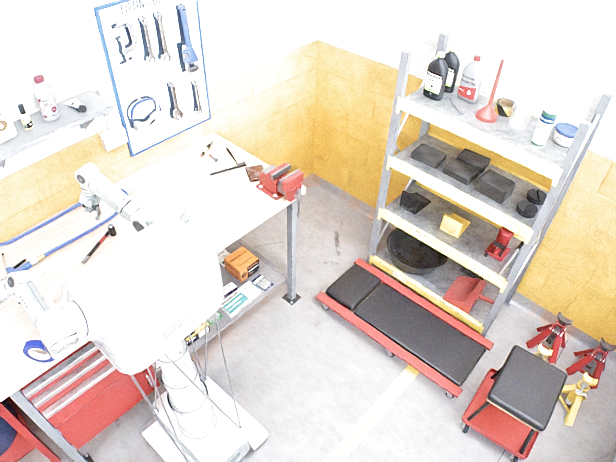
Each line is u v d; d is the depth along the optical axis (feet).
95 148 7.010
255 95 9.124
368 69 9.157
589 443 7.270
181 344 5.248
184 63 7.400
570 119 6.828
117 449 7.189
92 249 6.381
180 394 5.698
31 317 4.921
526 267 8.689
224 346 8.706
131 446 7.241
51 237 6.614
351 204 11.707
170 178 7.671
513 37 6.811
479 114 6.946
